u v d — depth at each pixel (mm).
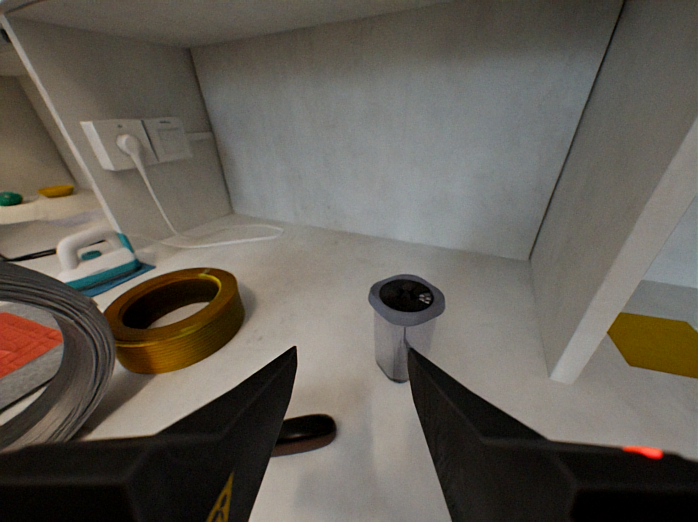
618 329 358
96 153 511
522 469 52
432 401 91
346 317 394
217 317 333
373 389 292
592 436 246
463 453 73
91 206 922
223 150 716
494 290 441
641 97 237
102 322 249
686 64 187
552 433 249
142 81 557
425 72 445
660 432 248
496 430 67
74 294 230
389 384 297
